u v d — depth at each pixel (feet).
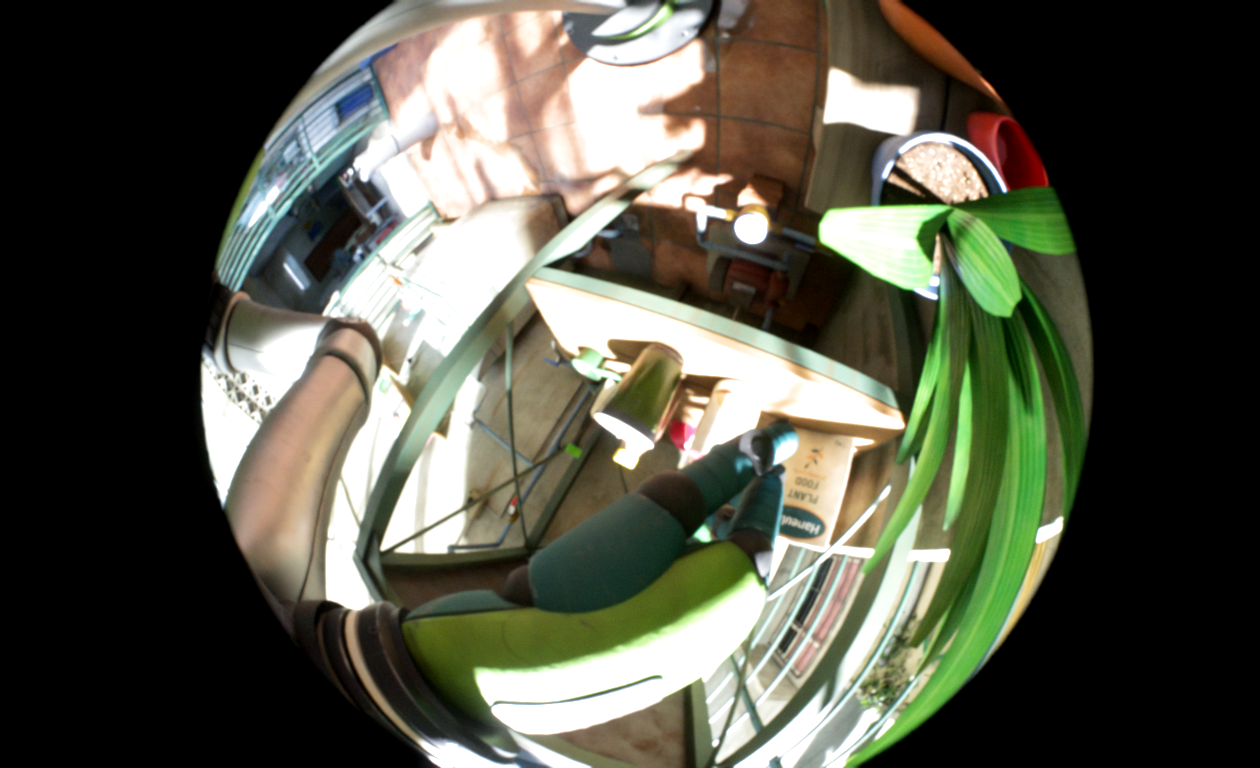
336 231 9.196
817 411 1.018
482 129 2.803
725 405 1.079
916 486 0.193
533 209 3.401
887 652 1.400
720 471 0.241
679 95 1.793
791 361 0.964
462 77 1.684
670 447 3.254
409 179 4.644
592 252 4.788
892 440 0.947
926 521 0.542
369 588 0.485
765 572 0.179
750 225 1.867
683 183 2.829
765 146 1.946
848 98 0.384
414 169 4.162
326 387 0.251
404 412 3.389
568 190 3.651
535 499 3.038
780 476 0.303
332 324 0.426
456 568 1.368
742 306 2.859
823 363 0.939
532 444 3.429
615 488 3.057
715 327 1.074
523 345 4.333
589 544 0.164
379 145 1.815
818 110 1.001
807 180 2.022
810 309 3.451
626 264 4.657
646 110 2.087
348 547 2.255
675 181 2.850
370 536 0.670
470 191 4.456
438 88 1.802
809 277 3.042
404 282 3.359
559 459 3.297
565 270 4.591
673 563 0.169
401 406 3.588
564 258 1.584
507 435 3.524
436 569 1.159
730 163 2.321
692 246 3.668
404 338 5.068
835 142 0.579
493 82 1.880
